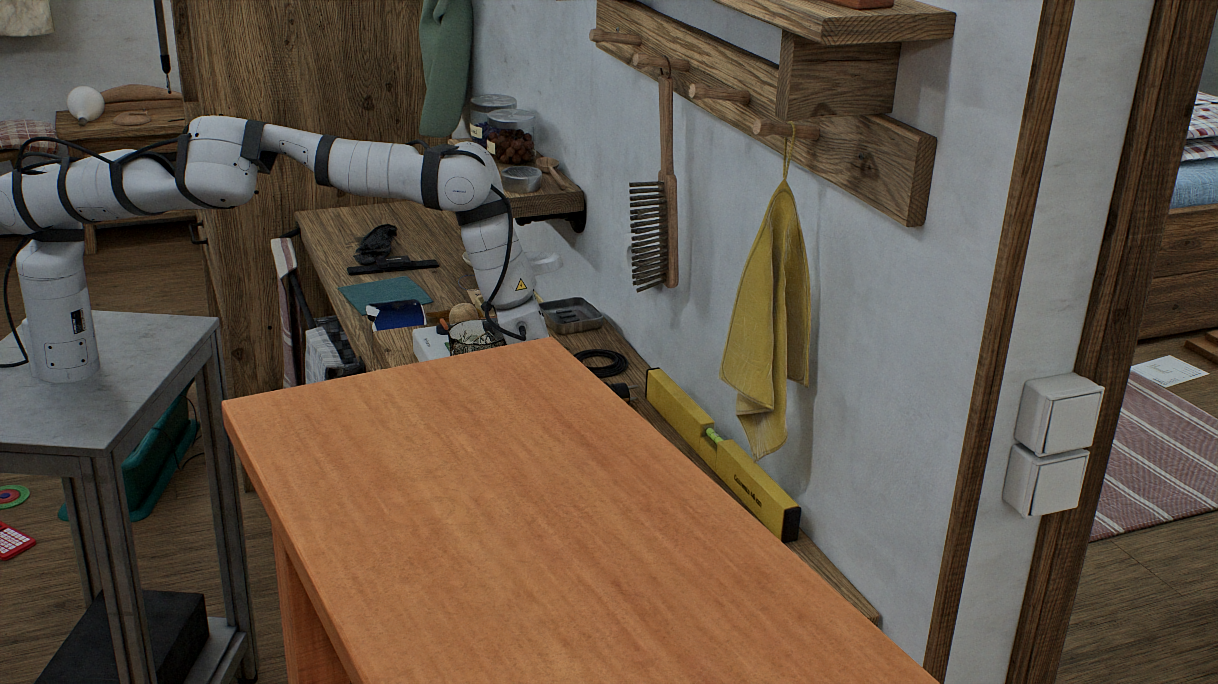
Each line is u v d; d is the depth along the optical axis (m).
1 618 2.586
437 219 2.747
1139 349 3.986
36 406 1.808
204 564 2.779
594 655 0.720
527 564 0.799
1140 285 1.138
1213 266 3.963
